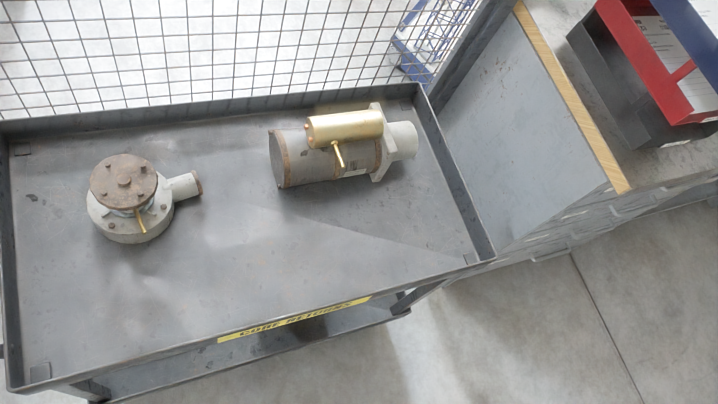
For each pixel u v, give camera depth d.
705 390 1.982
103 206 0.866
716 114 1.033
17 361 0.746
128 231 0.860
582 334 1.929
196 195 0.980
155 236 0.915
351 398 1.564
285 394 1.512
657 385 1.925
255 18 2.168
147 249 0.904
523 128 1.276
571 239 1.771
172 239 0.926
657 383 1.929
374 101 1.226
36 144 0.930
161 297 0.874
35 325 0.796
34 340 0.786
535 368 1.803
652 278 2.169
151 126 1.018
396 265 1.041
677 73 0.943
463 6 1.813
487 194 1.470
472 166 1.515
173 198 0.925
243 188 1.017
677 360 2.008
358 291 0.990
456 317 1.802
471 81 1.442
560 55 1.141
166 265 0.901
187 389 1.438
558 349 1.867
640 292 2.113
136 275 0.878
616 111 1.082
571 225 1.469
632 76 1.182
